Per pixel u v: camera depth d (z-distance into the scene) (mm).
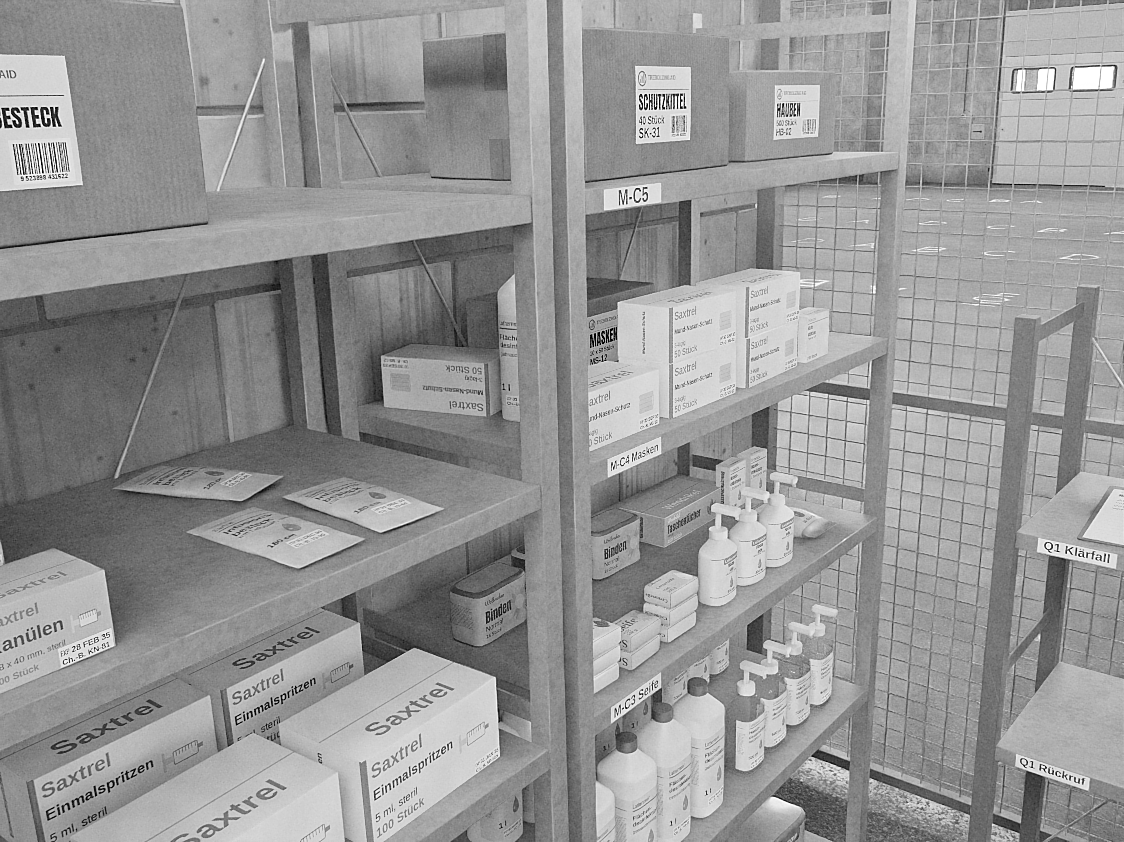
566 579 1497
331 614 1647
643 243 2423
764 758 2164
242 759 1282
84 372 1467
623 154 1544
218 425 1643
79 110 935
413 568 2016
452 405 1730
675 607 1780
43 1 899
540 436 1378
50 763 1285
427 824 1350
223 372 1639
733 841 2250
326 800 1245
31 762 1288
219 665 1503
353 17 1523
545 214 1318
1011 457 1966
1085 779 2018
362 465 1493
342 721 1357
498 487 1392
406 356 1749
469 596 1763
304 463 1508
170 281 1544
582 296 1399
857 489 2331
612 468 1513
